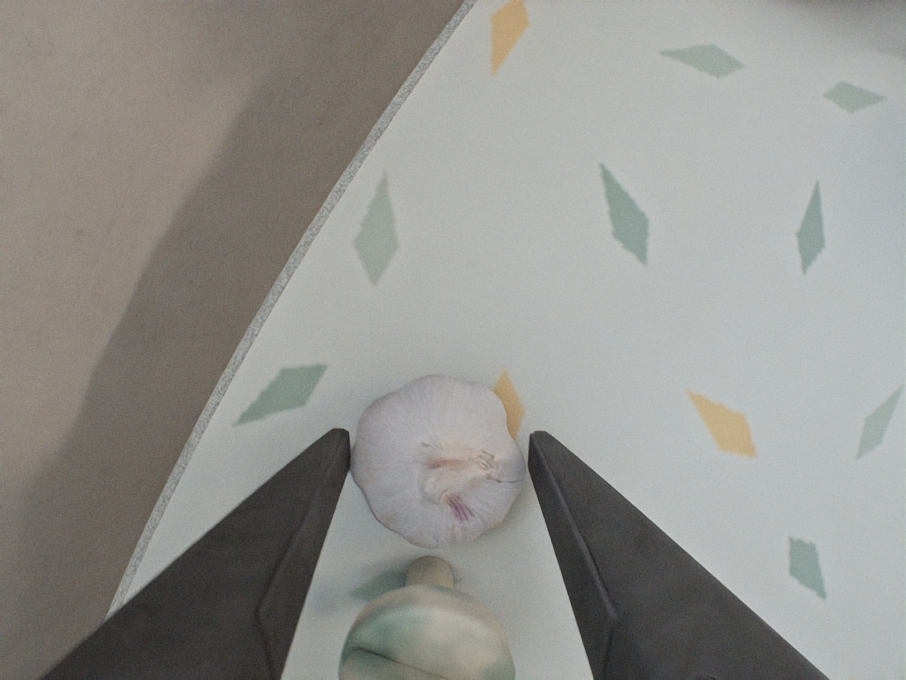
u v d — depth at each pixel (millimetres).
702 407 190
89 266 234
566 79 196
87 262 231
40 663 363
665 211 194
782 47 200
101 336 274
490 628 115
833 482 190
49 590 330
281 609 86
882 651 187
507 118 194
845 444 191
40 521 285
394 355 188
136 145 222
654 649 69
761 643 66
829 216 197
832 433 191
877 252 197
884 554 189
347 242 189
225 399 185
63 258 212
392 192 191
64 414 269
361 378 187
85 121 182
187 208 295
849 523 190
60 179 186
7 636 295
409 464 145
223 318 433
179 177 270
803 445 191
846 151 199
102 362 287
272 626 80
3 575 263
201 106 252
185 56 217
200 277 357
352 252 189
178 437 466
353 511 184
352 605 182
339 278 189
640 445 189
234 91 272
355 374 187
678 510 188
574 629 184
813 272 195
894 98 202
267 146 344
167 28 194
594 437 188
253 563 89
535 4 197
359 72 408
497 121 194
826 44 202
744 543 188
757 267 194
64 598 361
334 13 316
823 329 194
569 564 108
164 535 181
